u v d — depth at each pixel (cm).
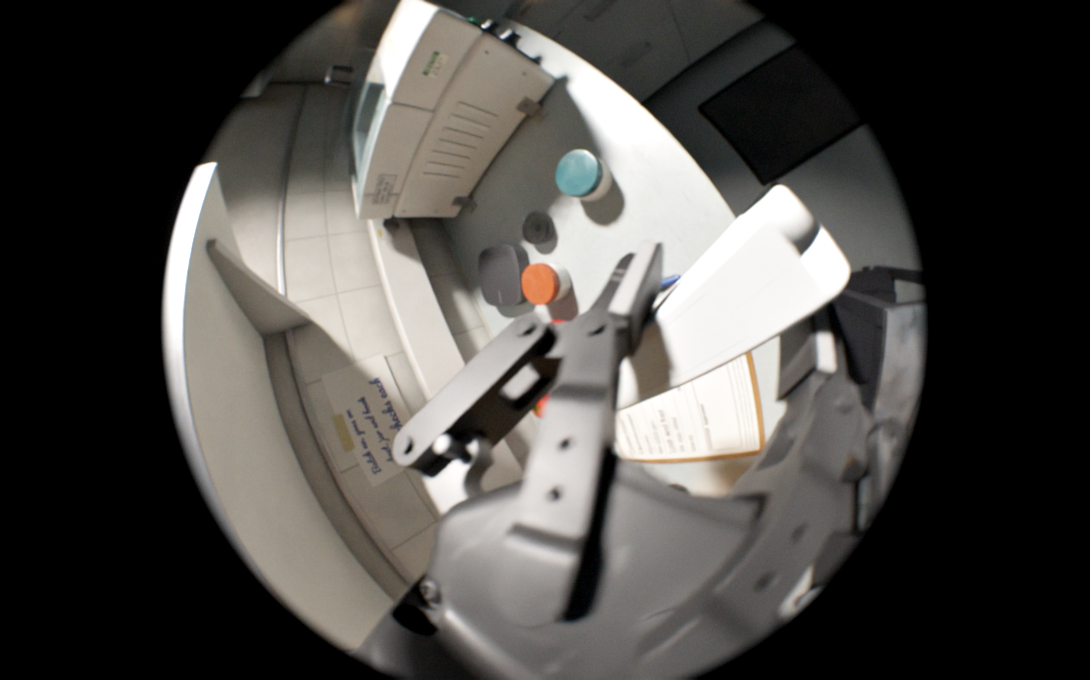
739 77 52.9
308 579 7.3
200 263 7.4
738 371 25.1
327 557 12.9
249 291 16.0
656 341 7.4
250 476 8.6
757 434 24.2
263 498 8.9
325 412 27.5
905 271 21.3
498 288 45.8
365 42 38.5
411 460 5.2
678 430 32.2
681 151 23.1
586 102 28.0
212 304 9.5
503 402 6.7
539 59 29.1
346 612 8.0
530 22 33.9
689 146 82.2
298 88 35.1
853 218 43.7
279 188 30.4
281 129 30.9
